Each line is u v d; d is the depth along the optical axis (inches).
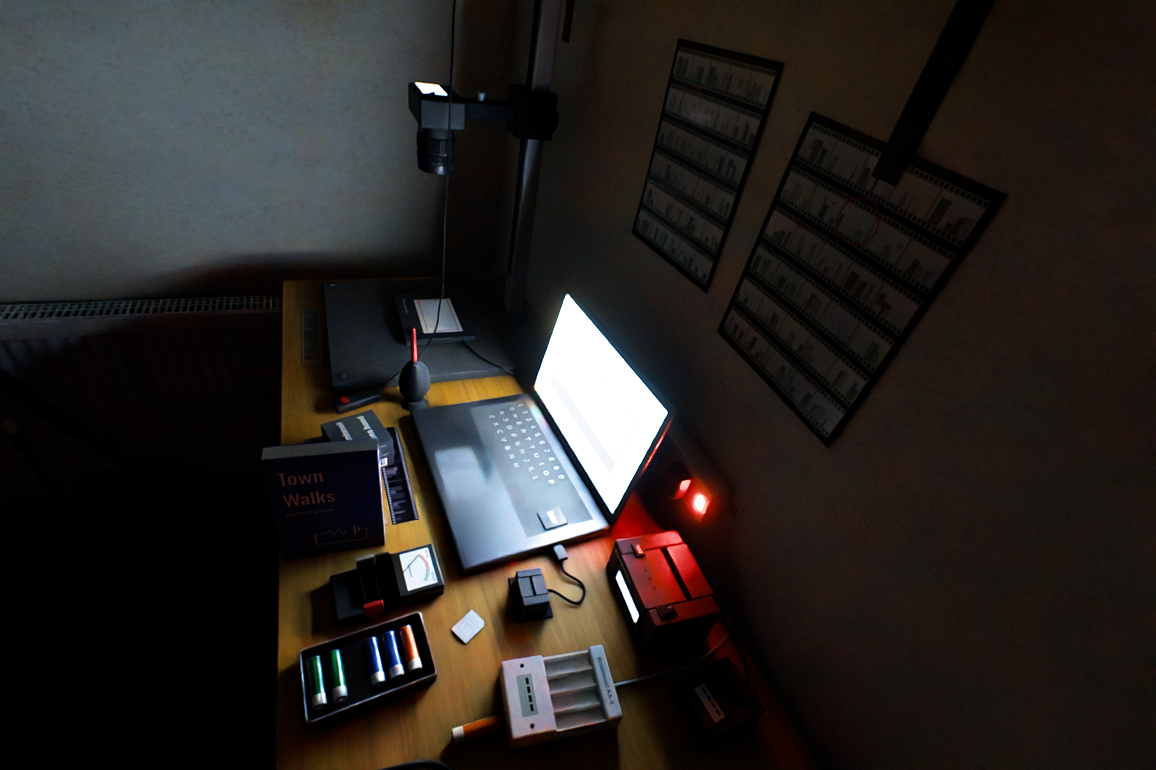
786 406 22.40
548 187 43.18
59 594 50.22
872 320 18.31
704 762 21.33
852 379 19.24
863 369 18.80
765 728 22.73
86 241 44.56
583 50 35.25
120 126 40.81
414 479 30.27
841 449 20.12
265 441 63.31
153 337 47.66
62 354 45.65
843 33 18.20
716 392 26.52
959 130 15.26
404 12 42.87
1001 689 15.87
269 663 48.49
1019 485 14.86
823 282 19.99
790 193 20.89
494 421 34.30
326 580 24.74
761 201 22.43
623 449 28.15
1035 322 14.10
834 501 20.68
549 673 22.61
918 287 16.73
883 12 16.88
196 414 53.70
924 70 15.80
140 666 46.63
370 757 19.67
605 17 32.26
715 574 28.24
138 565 53.58
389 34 43.40
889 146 17.01
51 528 55.13
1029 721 15.27
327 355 37.80
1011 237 14.39
